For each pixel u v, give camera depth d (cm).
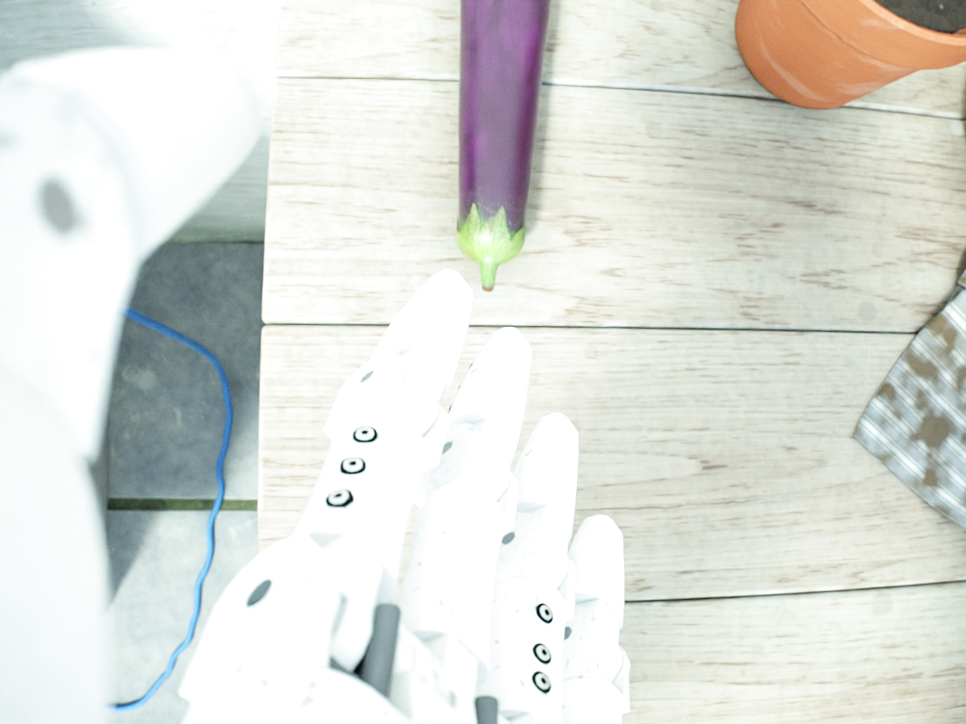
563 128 38.8
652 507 37.1
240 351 119.9
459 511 11.2
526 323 37.6
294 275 36.8
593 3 39.7
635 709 36.0
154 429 117.4
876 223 39.8
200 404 118.4
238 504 117.6
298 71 37.9
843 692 36.9
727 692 36.4
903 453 38.4
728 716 36.3
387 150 37.8
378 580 8.6
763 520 37.5
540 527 13.1
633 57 39.6
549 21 39.4
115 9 54.5
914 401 38.7
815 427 38.2
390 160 37.8
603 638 13.2
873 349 39.0
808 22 32.4
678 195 38.9
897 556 37.9
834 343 38.8
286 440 35.9
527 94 34.9
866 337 39.0
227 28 58.1
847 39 30.7
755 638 36.8
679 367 37.9
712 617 36.8
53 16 54.9
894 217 40.0
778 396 38.2
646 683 36.1
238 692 6.4
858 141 40.3
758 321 38.6
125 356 118.2
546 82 39.2
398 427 10.5
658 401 37.7
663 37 39.9
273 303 36.5
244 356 119.8
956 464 38.6
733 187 39.2
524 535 12.9
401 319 12.8
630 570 36.6
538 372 37.3
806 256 39.2
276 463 35.7
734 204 39.1
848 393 38.6
